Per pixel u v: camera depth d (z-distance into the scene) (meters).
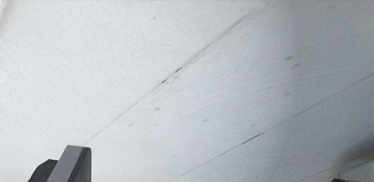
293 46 0.346
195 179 0.577
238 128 0.451
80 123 0.434
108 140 0.478
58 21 0.317
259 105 0.415
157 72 0.364
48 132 0.450
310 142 0.489
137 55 0.346
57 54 0.347
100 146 0.490
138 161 0.519
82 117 0.425
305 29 0.329
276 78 0.380
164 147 0.489
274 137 0.481
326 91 0.395
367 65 0.363
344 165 0.552
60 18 0.314
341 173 0.491
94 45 0.337
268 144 0.494
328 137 0.479
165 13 0.308
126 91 0.387
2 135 0.457
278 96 0.403
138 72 0.364
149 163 0.523
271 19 0.322
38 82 0.379
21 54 0.348
